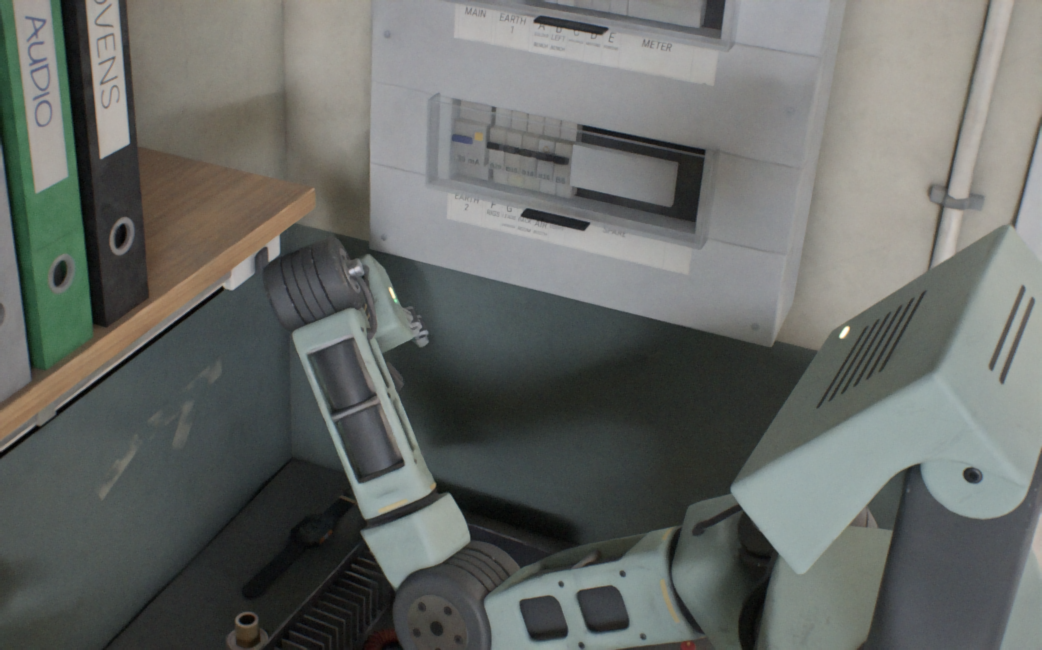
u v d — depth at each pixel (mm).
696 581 1019
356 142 1603
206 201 1141
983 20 1277
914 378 615
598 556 1149
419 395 1728
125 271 957
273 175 1634
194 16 1406
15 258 844
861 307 1446
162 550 1593
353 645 1533
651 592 1054
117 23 884
